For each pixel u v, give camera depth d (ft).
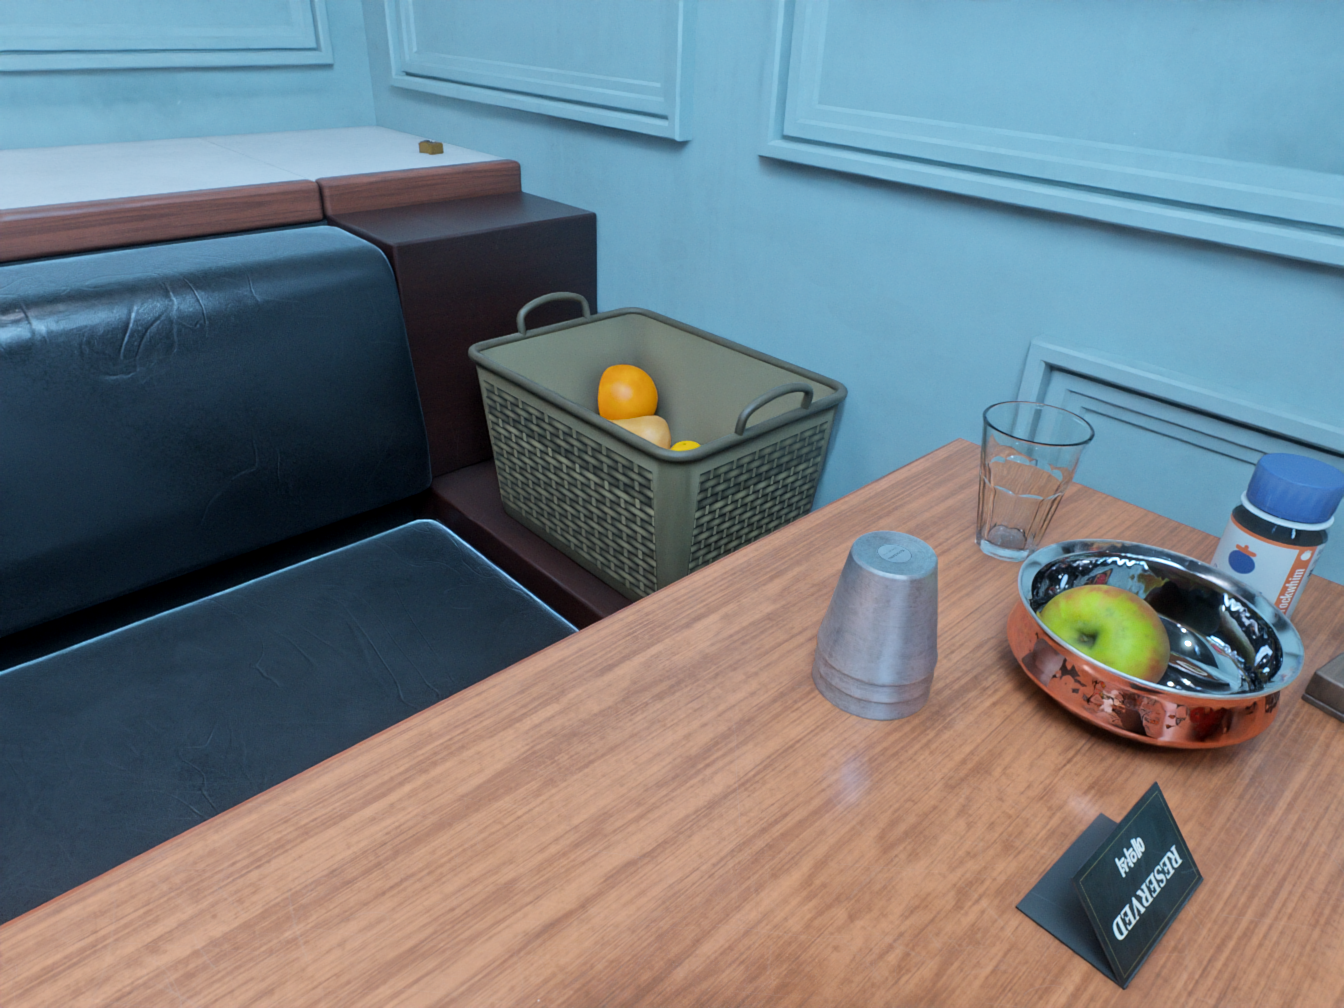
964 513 2.532
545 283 4.345
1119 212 2.548
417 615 3.478
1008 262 2.934
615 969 1.316
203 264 3.407
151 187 3.854
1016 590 2.206
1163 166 2.490
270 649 3.279
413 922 1.371
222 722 2.950
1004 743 1.747
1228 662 1.892
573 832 1.528
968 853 1.518
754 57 3.417
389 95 5.525
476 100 4.702
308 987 1.277
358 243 3.782
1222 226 2.371
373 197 4.243
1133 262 2.649
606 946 1.347
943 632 2.049
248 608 3.504
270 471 3.607
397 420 3.925
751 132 3.543
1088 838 1.546
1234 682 1.853
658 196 4.051
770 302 3.758
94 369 3.115
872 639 1.718
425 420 4.180
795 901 1.425
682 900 1.420
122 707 2.998
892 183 3.155
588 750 1.693
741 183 3.666
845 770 1.672
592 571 3.653
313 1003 1.257
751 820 1.563
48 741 2.855
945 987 1.309
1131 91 2.508
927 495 2.617
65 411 3.086
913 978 1.320
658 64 3.793
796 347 3.732
